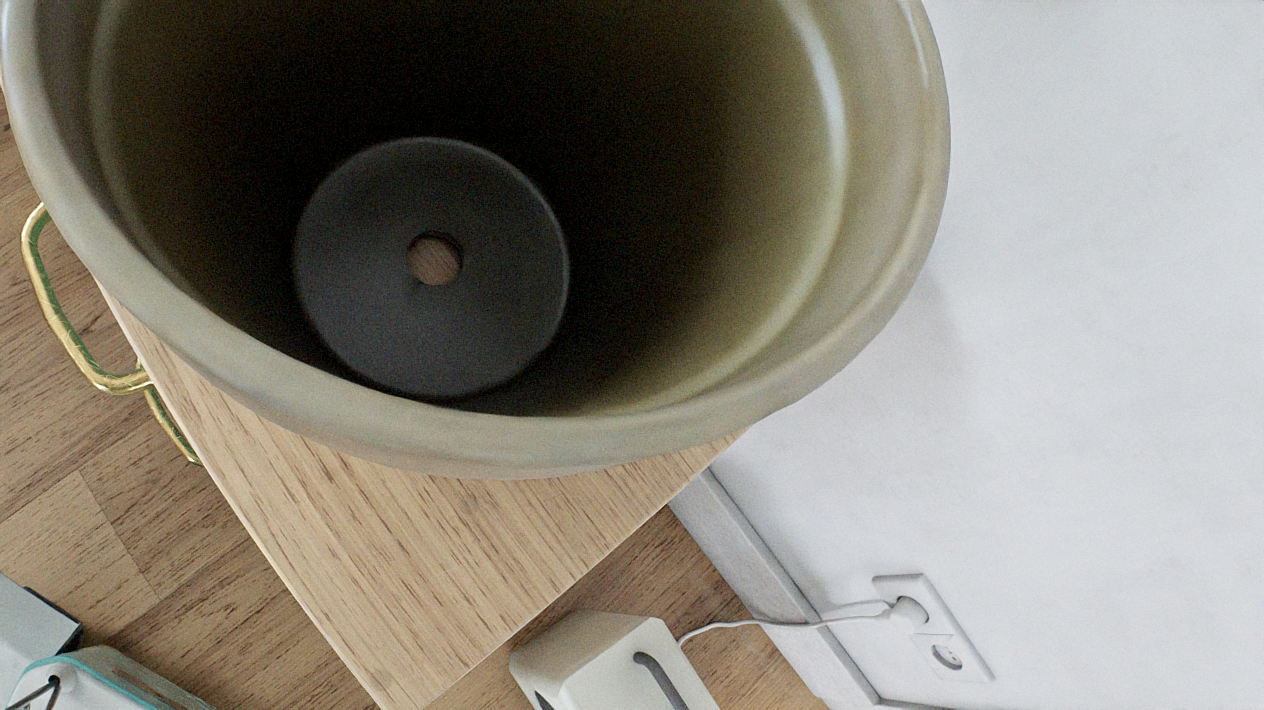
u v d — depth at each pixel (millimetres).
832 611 883
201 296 161
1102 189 374
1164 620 486
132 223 155
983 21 375
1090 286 412
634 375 240
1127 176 359
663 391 196
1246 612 421
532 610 332
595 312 340
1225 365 363
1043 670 630
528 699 893
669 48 297
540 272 369
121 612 751
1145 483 447
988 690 717
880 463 662
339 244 336
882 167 215
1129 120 341
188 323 119
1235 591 422
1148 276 378
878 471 671
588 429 139
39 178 115
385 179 353
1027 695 669
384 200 350
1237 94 289
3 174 822
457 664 313
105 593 749
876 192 213
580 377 281
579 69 327
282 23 259
